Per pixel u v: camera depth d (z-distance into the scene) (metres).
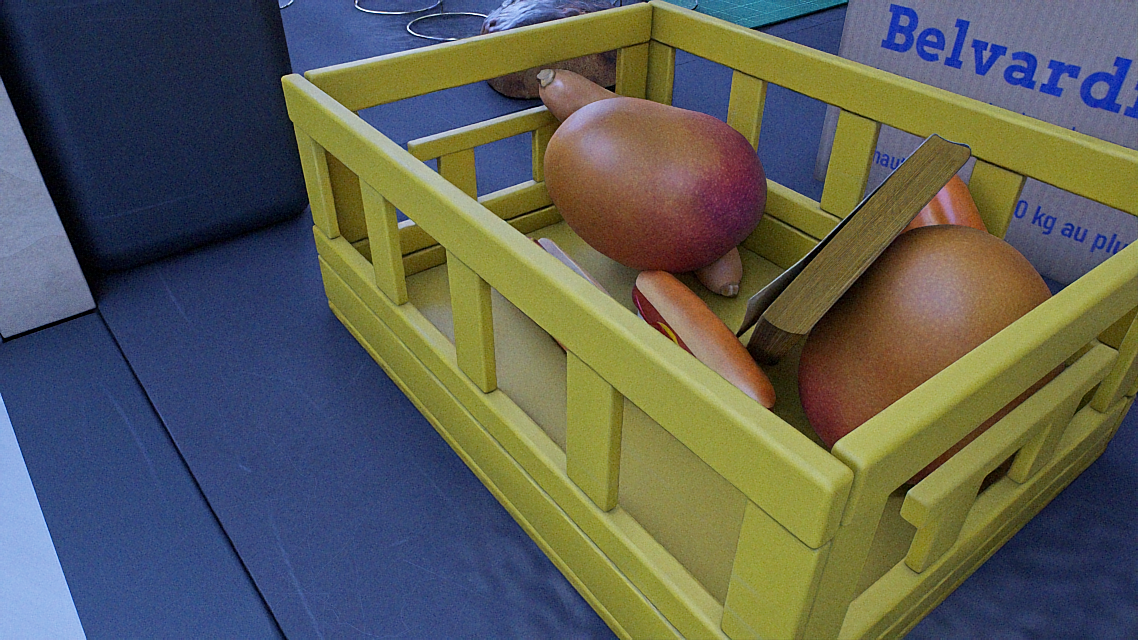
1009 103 0.583
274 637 0.361
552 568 0.391
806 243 0.565
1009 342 0.262
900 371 0.349
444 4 1.230
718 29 0.561
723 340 0.444
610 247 0.498
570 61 0.888
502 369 0.496
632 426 0.456
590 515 0.336
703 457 0.253
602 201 0.465
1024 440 0.322
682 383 0.248
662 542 0.390
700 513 0.404
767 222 0.588
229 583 0.384
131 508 0.421
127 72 0.528
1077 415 0.407
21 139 0.490
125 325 0.551
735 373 0.424
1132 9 0.504
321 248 0.524
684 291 0.485
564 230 0.638
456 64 0.522
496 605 0.374
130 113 0.540
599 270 0.590
